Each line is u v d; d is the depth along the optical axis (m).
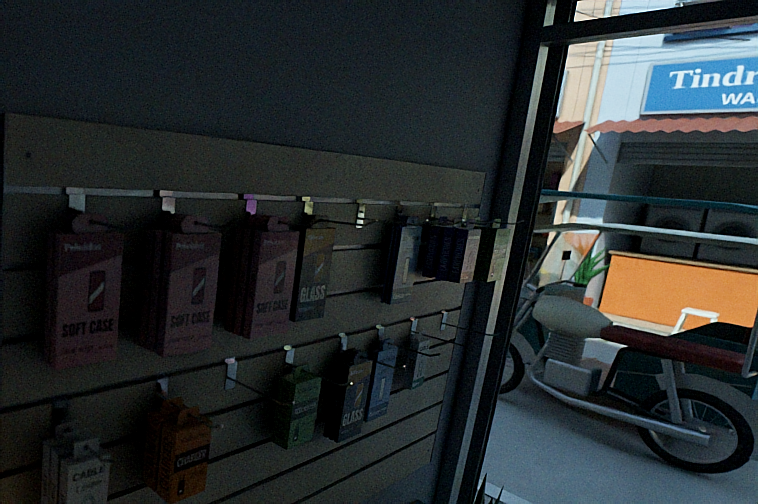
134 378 0.805
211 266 0.749
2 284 0.650
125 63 0.712
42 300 0.688
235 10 0.805
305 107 0.941
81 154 0.680
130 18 0.703
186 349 0.751
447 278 1.202
